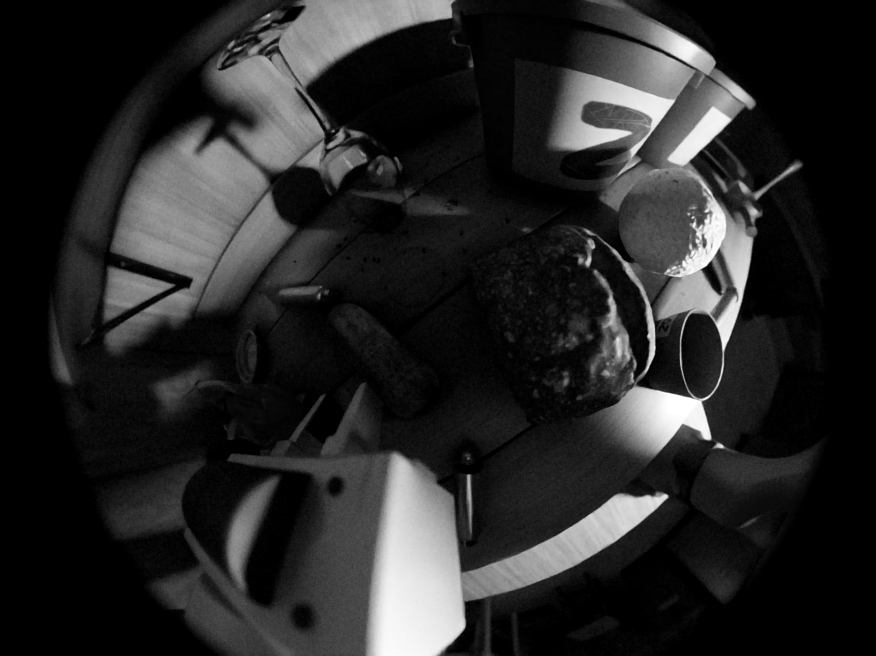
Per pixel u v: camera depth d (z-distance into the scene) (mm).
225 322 270
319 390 210
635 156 171
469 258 197
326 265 239
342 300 220
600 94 51
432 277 201
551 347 99
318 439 92
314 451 86
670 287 145
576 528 232
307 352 221
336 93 127
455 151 228
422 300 200
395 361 147
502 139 142
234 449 705
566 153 115
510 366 128
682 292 140
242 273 239
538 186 173
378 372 143
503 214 197
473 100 216
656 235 100
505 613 628
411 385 137
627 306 90
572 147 106
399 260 212
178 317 174
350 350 152
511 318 117
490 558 140
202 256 164
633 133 69
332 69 93
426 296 199
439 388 156
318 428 95
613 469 134
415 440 181
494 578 237
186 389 264
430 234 210
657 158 143
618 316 87
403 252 213
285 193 200
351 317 160
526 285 109
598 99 55
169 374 198
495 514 152
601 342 86
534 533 138
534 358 108
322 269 239
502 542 143
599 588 467
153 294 110
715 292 122
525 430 167
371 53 94
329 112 147
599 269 97
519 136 124
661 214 87
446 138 237
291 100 102
